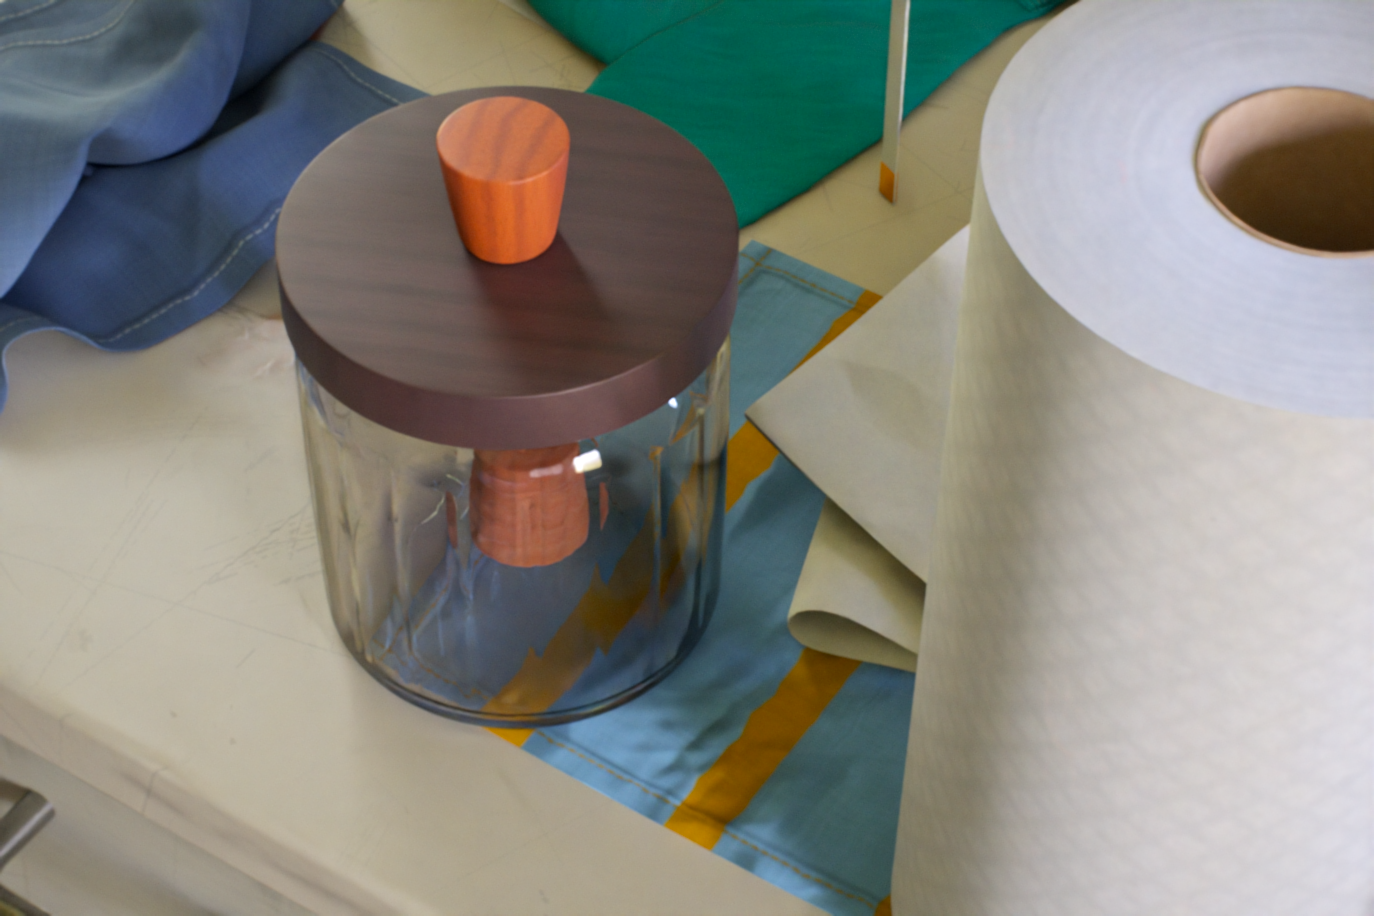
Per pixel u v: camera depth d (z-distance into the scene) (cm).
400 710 78.5
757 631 80.2
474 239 71.2
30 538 82.4
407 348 69.8
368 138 74.6
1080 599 59.1
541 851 75.6
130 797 79.1
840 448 80.5
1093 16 60.5
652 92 93.9
